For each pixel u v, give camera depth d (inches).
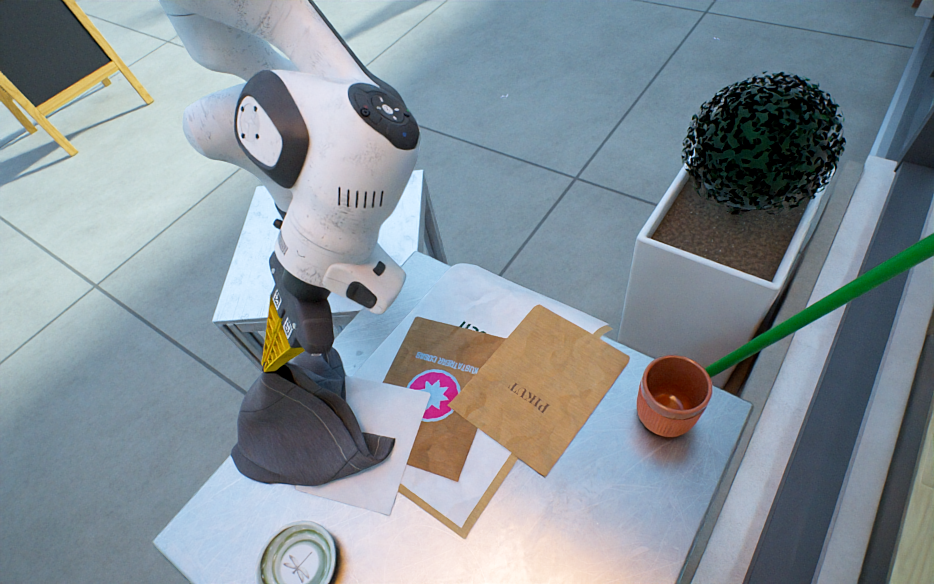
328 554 24.98
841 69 101.41
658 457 26.24
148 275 91.91
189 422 74.21
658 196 88.24
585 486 25.86
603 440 27.06
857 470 43.91
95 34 113.17
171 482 69.36
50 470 72.47
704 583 40.59
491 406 28.70
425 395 29.44
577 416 27.86
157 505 67.78
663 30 116.38
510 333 31.29
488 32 124.76
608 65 111.34
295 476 26.69
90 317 87.87
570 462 26.62
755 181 46.88
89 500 69.28
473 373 30.01
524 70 114.00
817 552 39.36
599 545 24.28
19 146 120.75
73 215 103.96
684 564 23.48
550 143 99.24
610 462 26.38
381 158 17.22
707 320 58.57
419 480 26.88
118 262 94.71
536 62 115.19
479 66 116.97
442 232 89.43
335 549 24.75
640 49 113.28
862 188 61.16
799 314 35.32
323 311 21.73
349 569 24.96
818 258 55.44
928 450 52.48
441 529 25.51
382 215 18.98
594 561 23.93
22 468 73.16
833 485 41.85
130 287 90.76
